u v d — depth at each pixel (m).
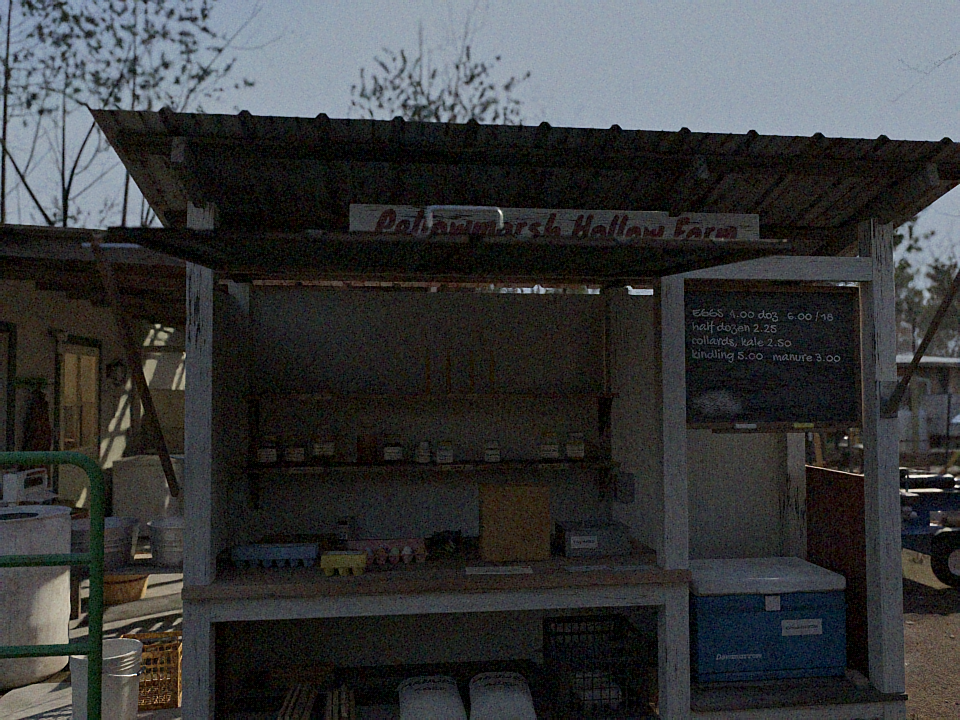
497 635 3.406
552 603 2.688
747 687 2.880
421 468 3.170
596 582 2.671
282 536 3.213
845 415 2.945
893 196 2.805
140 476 8.142
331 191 2.768
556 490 3.465
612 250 2.025
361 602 2.610
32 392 6.420
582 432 3.358
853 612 3.154
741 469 3.574
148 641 4.773
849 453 10.288
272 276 3.419
